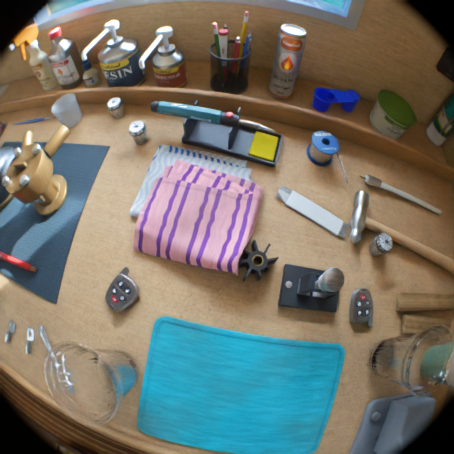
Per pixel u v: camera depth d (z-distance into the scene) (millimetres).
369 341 337
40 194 332
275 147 438
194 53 523
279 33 356
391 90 469
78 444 852
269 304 359
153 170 421
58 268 361
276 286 368
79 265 368
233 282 369
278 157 444
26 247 369
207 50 510
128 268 364
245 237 357
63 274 361
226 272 374
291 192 416
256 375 319
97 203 406
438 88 387
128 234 389
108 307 348
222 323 348
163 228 369
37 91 531
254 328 347
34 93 529
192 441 276
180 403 300
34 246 371
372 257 385
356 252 388
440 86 378
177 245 361
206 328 342
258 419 293
